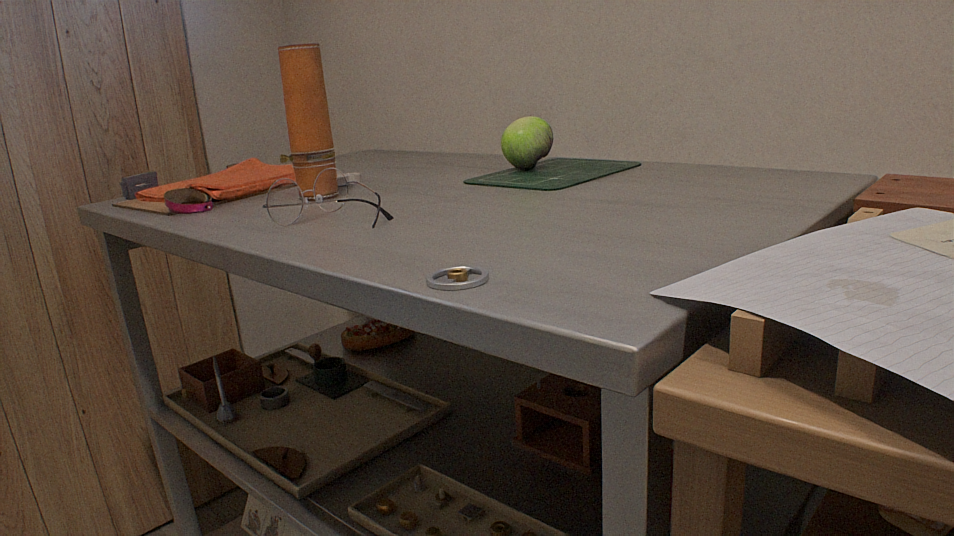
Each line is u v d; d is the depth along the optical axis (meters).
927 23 0.746
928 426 0.310
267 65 1.605
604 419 0.442
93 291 1.331
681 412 0.372
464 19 1.234
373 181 1.053
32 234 1.227
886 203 0.634
